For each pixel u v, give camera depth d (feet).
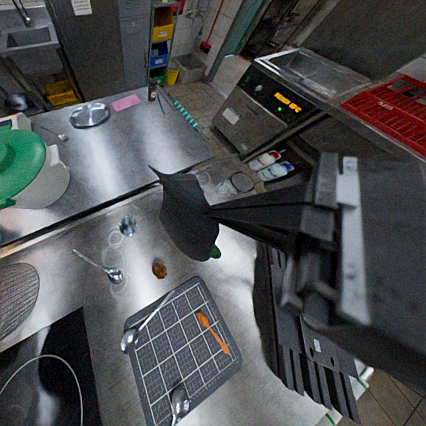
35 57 4.031
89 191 1.818
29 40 4.588
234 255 1.489
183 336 1.189
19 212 1.679
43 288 1.339
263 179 4.828
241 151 4.891
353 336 0.187
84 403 1.017
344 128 2.830
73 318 1.232
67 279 1.374
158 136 2.291
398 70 2.994
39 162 1.247
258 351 1.158
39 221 1.632
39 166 1.233
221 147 5.591
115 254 1.481
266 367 1.117
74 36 3.870
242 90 4.144
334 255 0.290
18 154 1.253
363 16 2.988
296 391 0.991
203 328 1.213
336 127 2.922
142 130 2.351
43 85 6.074
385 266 0.170
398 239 0.180
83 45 4.121
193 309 1.272
